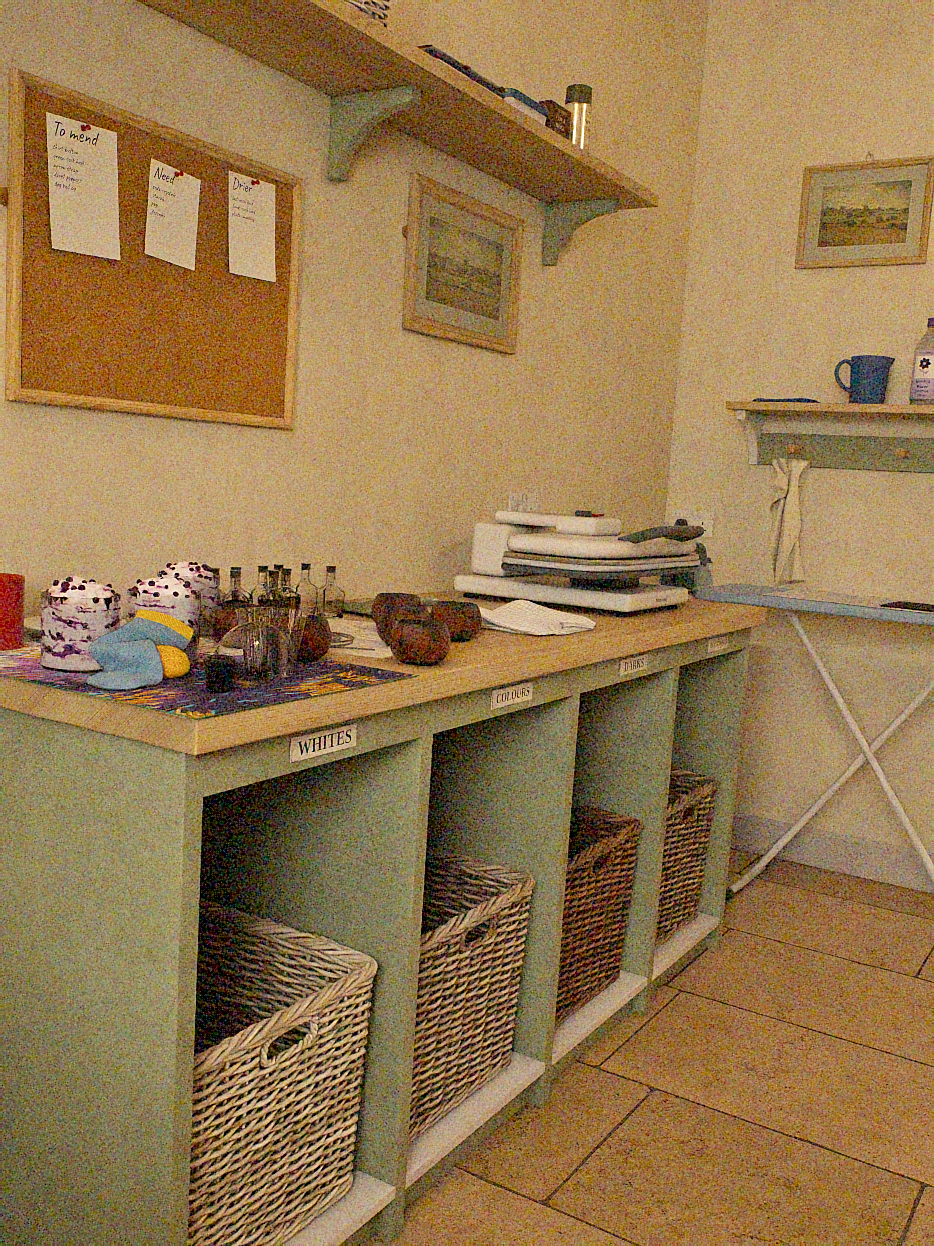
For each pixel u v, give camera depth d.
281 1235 1.579
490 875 2.129
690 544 2.695
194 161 1.928
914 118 3.358
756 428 3.606
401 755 1.670
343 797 1.733
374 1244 1.742
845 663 3.581
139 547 1.944
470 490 2.806
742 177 3.635
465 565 2.828
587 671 2.088
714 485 3.759
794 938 3.061
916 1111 2.225
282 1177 1.567
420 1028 1.808
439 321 2.587
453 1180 1.913
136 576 1.946
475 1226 1.799
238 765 1.328
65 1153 1.415
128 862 1.314
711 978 2.775
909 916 3.279
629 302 3.426
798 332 3.580
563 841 2.089
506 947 2.023
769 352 3.632
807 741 3.662
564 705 2.060
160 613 1.497
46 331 1.725
